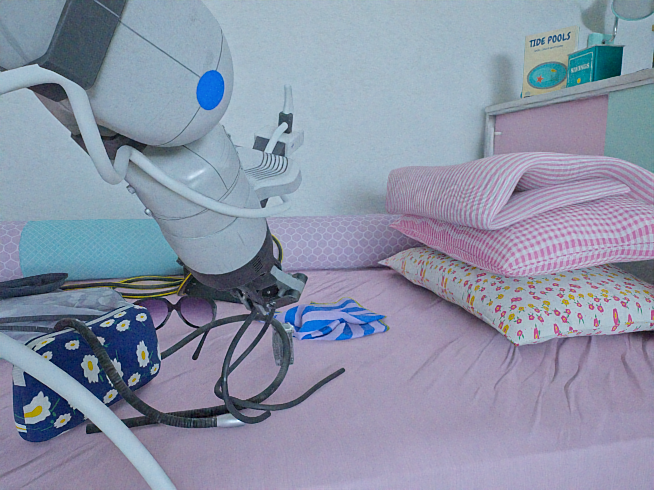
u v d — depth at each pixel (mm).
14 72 155
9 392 575
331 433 485
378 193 1420
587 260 670
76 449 459
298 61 1314
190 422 485
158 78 197
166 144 226
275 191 388
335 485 421
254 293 443
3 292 800
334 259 1218
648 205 729
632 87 918
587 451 476
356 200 1409
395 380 606
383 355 683
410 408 534
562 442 480
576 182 743
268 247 391
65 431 476
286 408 533
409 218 1045
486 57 1428
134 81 191
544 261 648
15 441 471
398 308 914
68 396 161
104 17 168
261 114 1314
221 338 759
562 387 579
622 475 487
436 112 1421
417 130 1416
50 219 1240
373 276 1181
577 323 677
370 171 1404
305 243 1196
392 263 1118
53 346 468
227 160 291
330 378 602
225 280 377
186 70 205
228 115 1296
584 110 1065
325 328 766
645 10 1317
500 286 741
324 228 1216
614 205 712
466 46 1410
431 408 532
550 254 653
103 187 1256
